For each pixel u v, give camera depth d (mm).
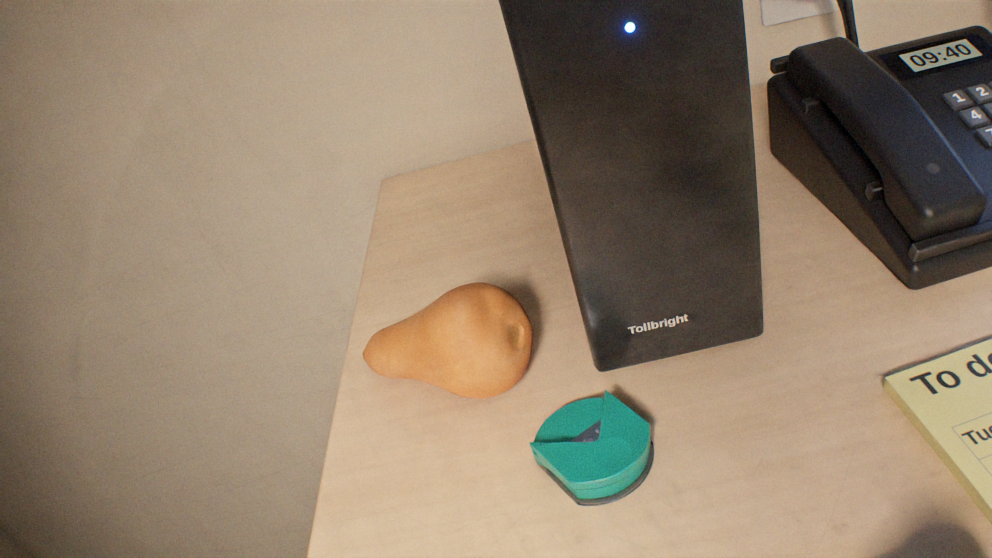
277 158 685
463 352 371
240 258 754
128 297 779
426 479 372
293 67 630
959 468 282
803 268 427
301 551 1100
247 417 906
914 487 290
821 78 436
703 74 290
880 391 337
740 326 377
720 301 366
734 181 322
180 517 1037
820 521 292
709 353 392
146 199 704
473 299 382
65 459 948
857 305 389
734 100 298
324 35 614
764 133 576
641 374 393
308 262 762
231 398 883
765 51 639
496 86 652
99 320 797
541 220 555
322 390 881
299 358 846
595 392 391
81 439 923
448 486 364
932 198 362
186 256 749
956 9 615
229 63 624
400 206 640
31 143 657
